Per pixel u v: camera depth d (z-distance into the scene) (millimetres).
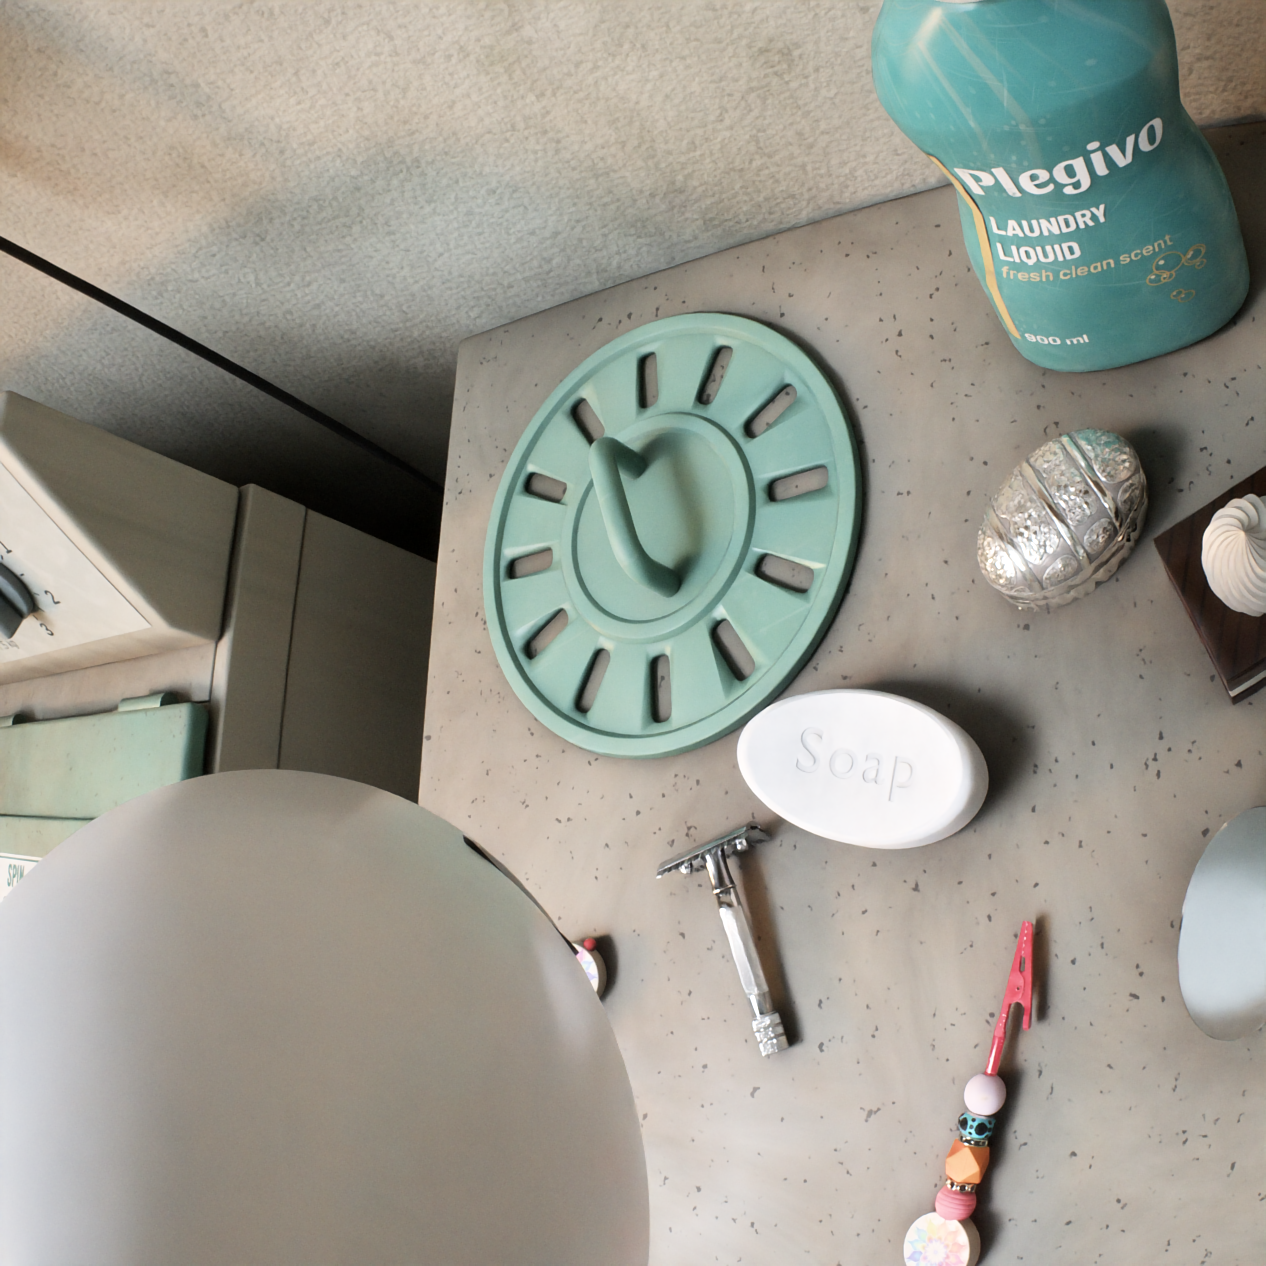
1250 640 308
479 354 599
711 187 493
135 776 601
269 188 497
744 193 495
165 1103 81
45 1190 71
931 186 477
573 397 545
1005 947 371
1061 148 278
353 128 456
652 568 463
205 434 773
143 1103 81
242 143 463
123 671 668
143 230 525
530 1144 101
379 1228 77
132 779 602
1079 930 357
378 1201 79
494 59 415
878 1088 384
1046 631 389
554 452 543
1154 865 347
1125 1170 324
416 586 738
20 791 691
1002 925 374
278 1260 68
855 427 455
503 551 548
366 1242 74
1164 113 270
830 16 381
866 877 408
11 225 508
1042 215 311
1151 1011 335
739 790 448
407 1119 91
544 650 518
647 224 524
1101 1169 329
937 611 416
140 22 377
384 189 501
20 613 614
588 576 512
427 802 545
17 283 565
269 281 578
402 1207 80
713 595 468
